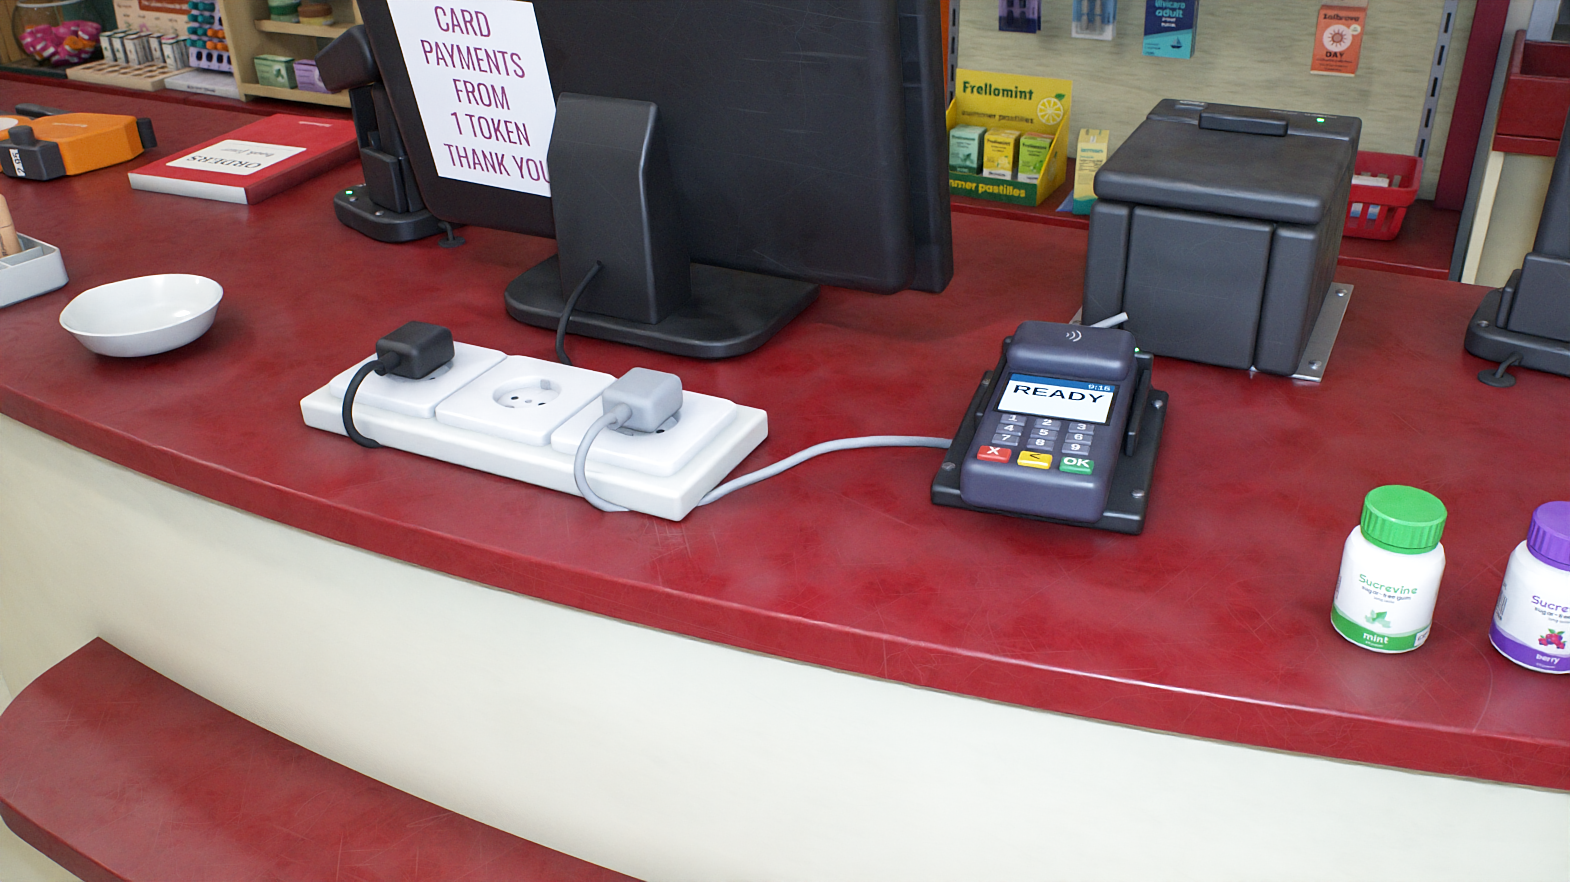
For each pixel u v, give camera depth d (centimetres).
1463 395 86.6
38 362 96.8
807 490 78.7
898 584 70.3
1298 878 70.4
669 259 94.7
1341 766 66.3
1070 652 65.1
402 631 87.4
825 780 77.7
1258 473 78.9
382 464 82.7
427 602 84.8
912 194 89.2
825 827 79.5
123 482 97.4
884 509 76.7
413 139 102.0
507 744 87.9
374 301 104.7
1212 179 85.8
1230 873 71.5
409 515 77.5
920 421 85.6
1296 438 82.4
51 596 116.1
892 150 84.3
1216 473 79.1
